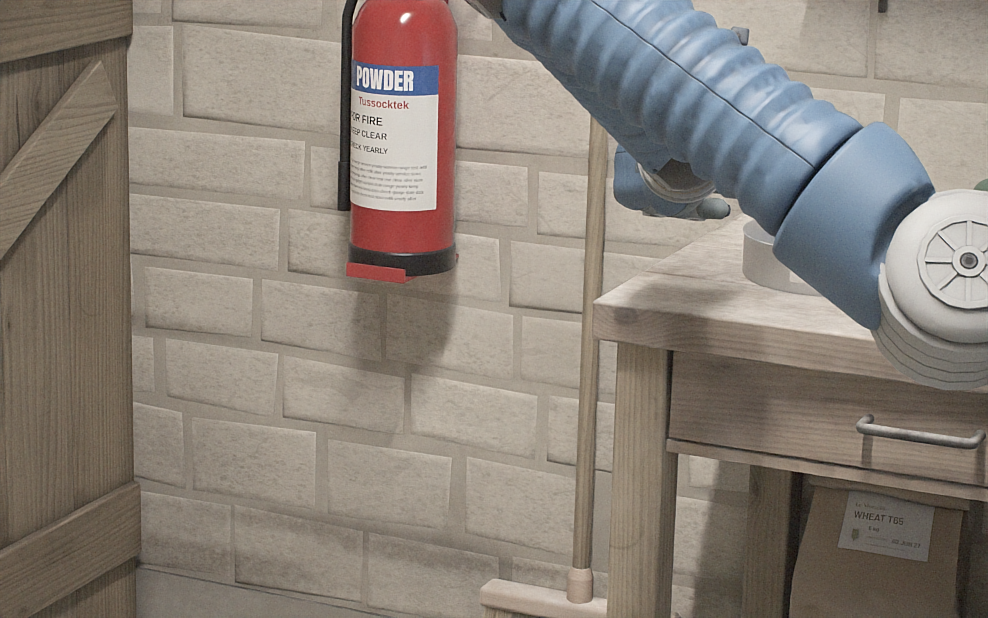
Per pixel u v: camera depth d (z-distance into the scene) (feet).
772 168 5.476
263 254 11.403
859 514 9.419
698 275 8.773
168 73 11.388
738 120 5.524
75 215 11.206
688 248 9.205
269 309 11.458
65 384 11.318
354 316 11.268
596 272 10.546
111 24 11.170
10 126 10.625
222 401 11.706
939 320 5.264
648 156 6.953
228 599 11.949
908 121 9.902
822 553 9.397
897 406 8.101
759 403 8.314
